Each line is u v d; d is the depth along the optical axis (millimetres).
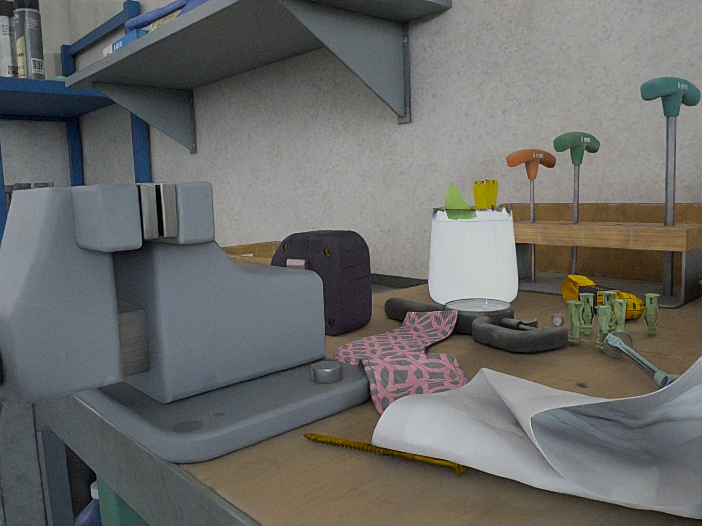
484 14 823
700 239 558
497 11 807
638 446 242
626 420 272
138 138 1636
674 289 602
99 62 1181
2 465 465
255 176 1290
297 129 1163
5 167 1966
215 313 308
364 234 1053
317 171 1131
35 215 263
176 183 258
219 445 263
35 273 250
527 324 444
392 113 972
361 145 1034
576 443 225
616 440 250
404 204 974
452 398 265
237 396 304
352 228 1075
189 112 1460
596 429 260
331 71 1071
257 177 1285
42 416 416
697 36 628
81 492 1267
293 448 272
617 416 272
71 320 261
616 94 700
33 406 483
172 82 1351
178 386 296
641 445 243
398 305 516
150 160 1680
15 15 1502
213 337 308
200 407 290
